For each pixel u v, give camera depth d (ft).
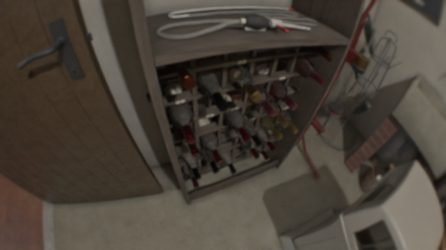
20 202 2.661
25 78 0.964
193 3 1.697
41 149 1.588
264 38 1.133
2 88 0.888
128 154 2.097
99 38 1.576
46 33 0.825
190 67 1.593
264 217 3.006
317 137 4.305
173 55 0.970
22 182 1.973
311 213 2.947
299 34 1.271
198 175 2.458
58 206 2.886
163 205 3.204
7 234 1.875
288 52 1.884
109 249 2.468
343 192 3.153
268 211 3.085
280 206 3.135
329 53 1.593
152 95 1.118
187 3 1.675
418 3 1.224
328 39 1.307
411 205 0.705
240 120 2.220
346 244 1.115
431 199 0.614
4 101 0.976
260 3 1.927
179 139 2.281
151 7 1.572
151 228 2.865
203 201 3.281
